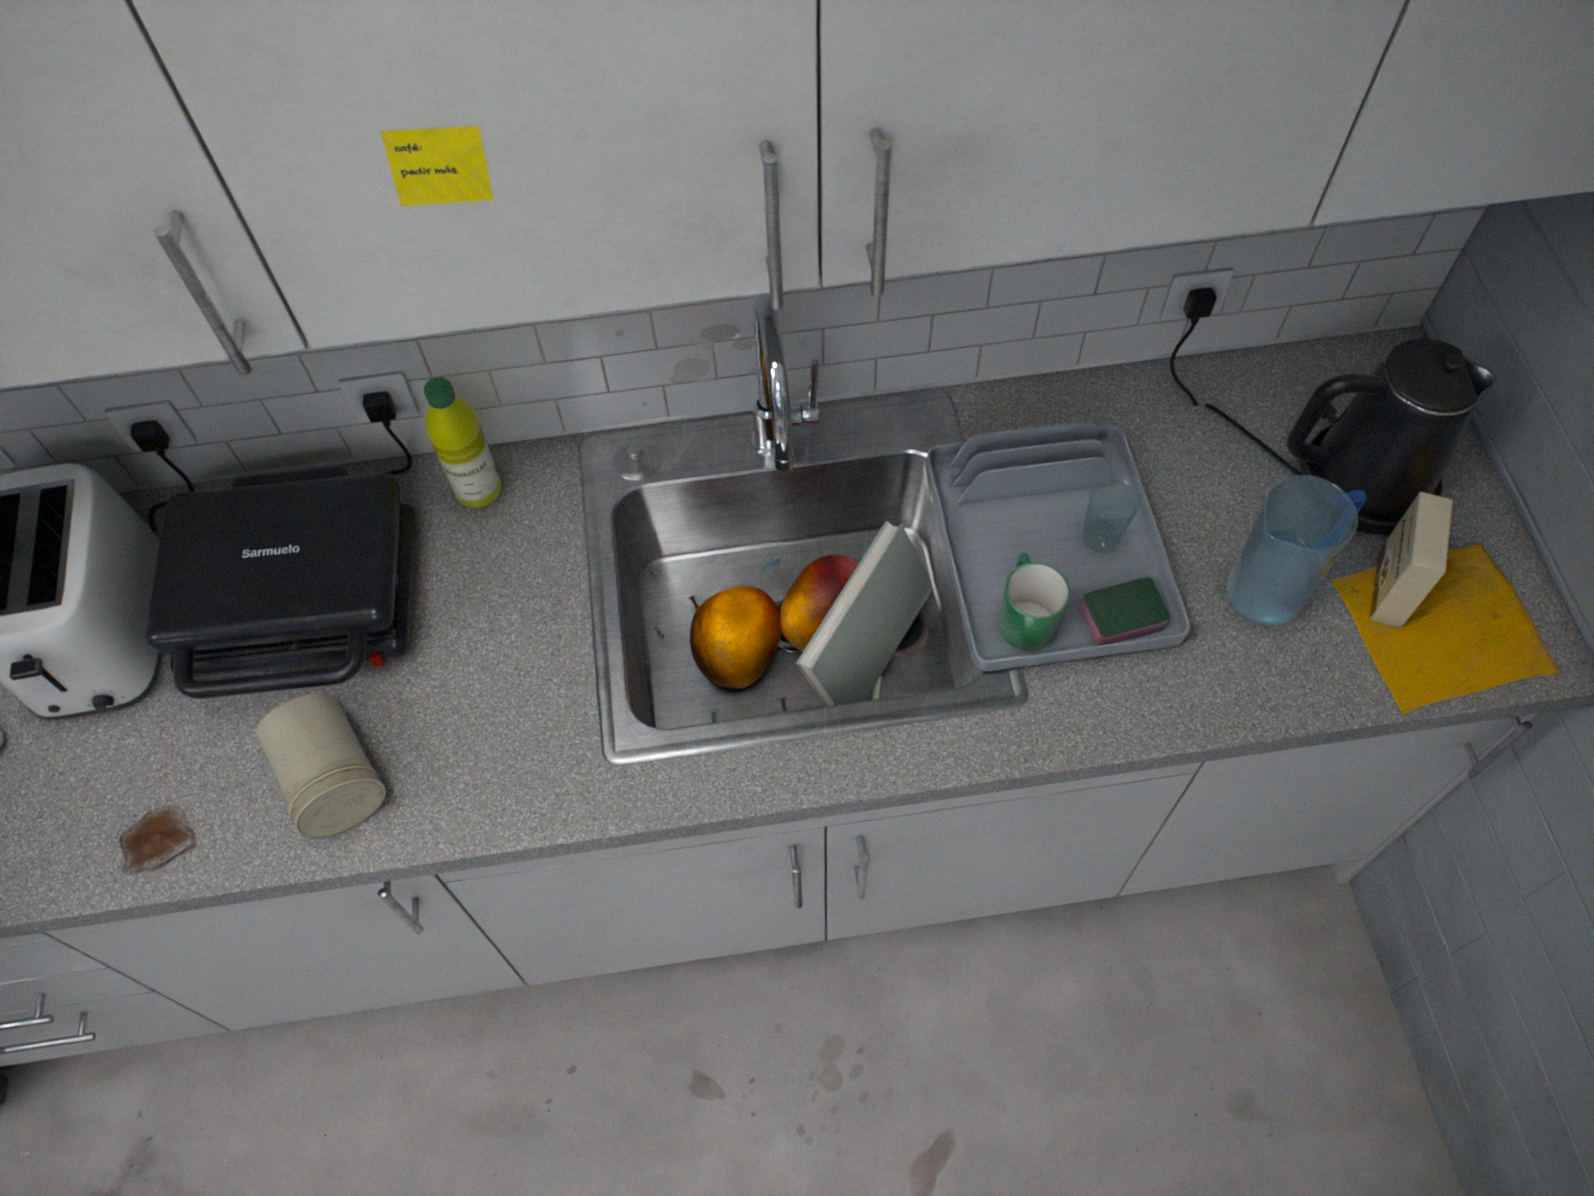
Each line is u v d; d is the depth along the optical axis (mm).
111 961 1778
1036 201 1165
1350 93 1110
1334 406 1838
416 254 1112
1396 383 1574
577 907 1873
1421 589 1577
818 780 1570
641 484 1791
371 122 992
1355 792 1940
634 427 1843
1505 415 1748
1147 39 1031
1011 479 1720
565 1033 2300
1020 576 1614
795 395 1845
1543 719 1756
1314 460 1715
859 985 2332
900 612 1802
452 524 1766
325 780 1467
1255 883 2412
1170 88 1077
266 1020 2140
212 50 921
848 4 965
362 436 1784
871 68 1016
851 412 1846
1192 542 1729
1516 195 1250
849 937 2376
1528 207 1645
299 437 1766
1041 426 1735
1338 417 1828
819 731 1597
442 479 1804
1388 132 1155
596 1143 2208
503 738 1605
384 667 1658
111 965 1792
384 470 1814
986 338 1799
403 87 970
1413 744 1792
